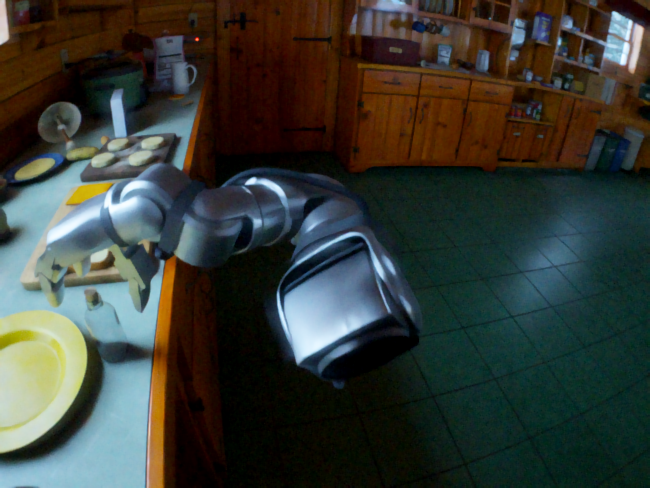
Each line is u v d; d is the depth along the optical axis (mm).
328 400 1367
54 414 317
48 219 661
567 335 1640
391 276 211
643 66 3467
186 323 698
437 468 1128
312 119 3221
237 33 2660
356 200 364
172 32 2552
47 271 319
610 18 2748
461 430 1251
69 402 331
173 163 889
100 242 300
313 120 3228
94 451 310
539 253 2243
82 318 458
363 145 2921
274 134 3230
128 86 1226
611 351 1531
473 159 3202
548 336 1639
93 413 346
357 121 2815
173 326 485
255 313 1732
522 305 1828
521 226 2520
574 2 2729
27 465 278
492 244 2301
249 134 3181
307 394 1387
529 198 2928
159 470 306
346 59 2746
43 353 396
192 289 851
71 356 384
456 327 1698
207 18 2553
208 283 1330
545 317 1751
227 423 1259
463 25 2928
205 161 1628
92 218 291
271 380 1432
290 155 3317
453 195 2845
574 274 2066
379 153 2990
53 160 876
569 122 3222
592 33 2957
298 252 282
